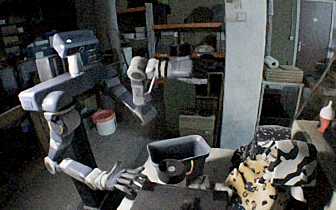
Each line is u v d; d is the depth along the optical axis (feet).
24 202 4.638
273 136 1.856
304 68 12.186
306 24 10.901
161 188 1.044
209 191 0.996
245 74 5.337
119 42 12.816
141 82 2.215
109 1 11.335
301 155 1.279
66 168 2.353
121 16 14.698
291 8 10.814
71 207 4.653
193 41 13.728
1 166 6.105
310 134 1.978
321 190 1.381
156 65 2.006
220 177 2.259
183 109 6.988
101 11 10.715
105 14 11.154
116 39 12.777
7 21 11.052
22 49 12.665
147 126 8.913
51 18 16.200
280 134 1.864
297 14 10.808
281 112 7.730
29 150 7.270
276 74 6.096
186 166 2.087
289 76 5.966
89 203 3.694
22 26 12.377
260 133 1.899
